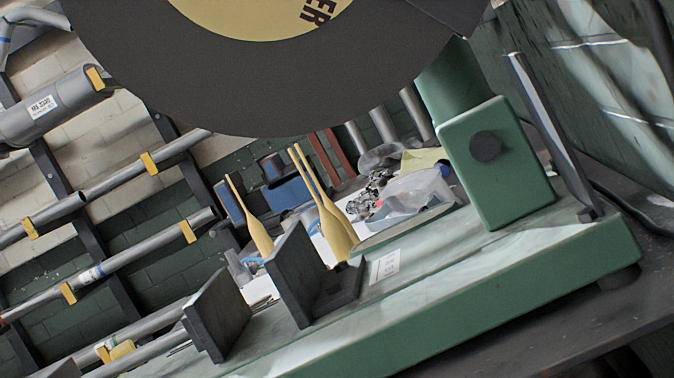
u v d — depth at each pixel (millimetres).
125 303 2928
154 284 2968
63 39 2845
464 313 581
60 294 2654
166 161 2608
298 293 704
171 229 2582
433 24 626
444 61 695
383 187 1279
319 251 1348
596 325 532
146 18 646
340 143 2813
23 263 3004
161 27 646
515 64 592
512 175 671
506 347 573
